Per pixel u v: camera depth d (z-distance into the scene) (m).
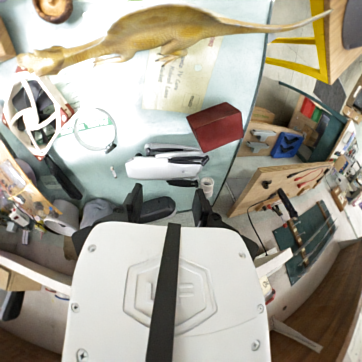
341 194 0.489
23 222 0.184
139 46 0.053
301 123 0.786
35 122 0.084
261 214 0.473
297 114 0.706
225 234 0.071
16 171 0.079
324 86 0.557
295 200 0.523
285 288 0.248
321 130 0.813
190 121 0.173
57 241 0.318
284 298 0.218
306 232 0.390
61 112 0.102
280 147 0.712
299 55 0.378
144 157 0.196
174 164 0.209
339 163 0.496
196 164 0.212
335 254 0.253
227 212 0.480
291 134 0.602
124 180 0.289
